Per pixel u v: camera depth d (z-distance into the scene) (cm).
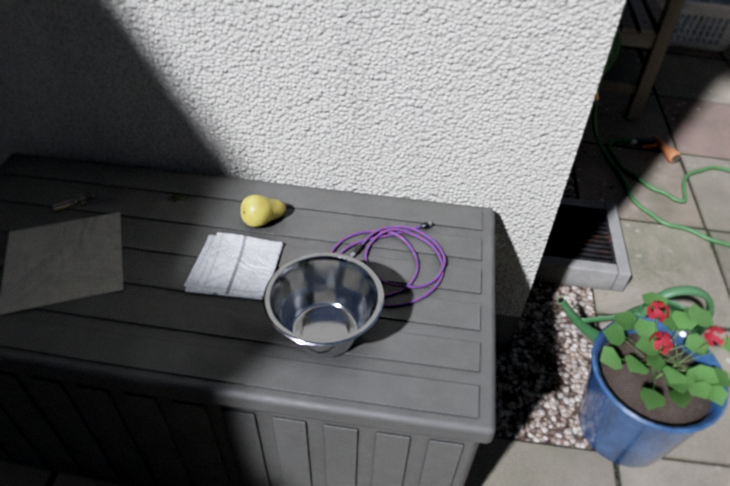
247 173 140.3
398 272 118.1
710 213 220.1
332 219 128.6
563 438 155.5
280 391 99.0
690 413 136.0
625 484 146.6
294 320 108.6
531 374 169.1
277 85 122.6
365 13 109.4
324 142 131.0
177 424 113.5
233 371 101.0
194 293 113.0
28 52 124.9
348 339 94.7
